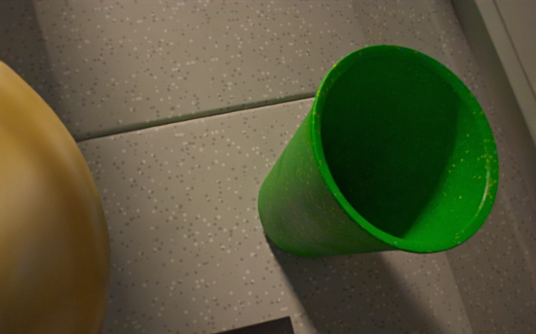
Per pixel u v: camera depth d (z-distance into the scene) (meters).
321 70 0.377
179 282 0.310
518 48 0.265
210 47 0.354
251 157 0.344
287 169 0.277
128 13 0.342
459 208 0.269
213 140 0.338
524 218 0.322
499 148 0.330
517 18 0.262
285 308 0.325
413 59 0.268
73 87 0.319
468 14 0.345
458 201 0.273
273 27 0.374
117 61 0.332
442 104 0.280
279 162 0.296
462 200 0.271
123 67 0.332
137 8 0.345
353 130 0.315
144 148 0.323
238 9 0.368
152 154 0.324
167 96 0.336
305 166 0.253
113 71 0.329
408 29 0.359
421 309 0.354
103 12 0.337
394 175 0.315
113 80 0.328
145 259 0.307
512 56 0.268
